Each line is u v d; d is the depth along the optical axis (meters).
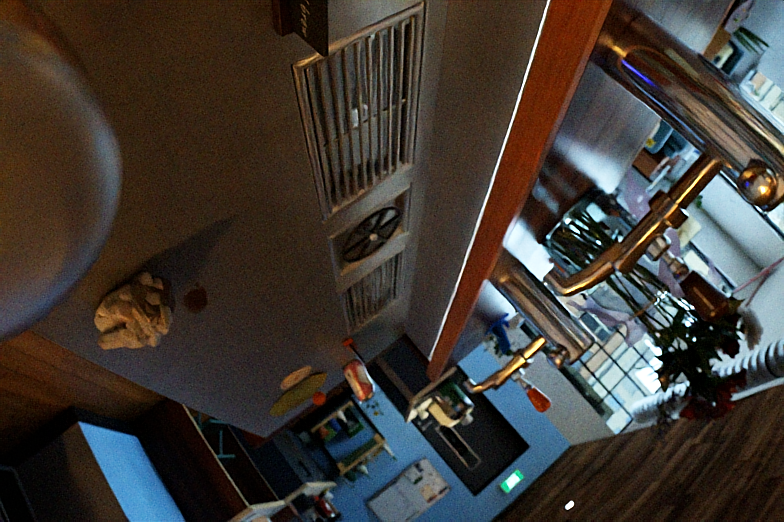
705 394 0.722
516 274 0.905
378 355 1.613
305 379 1.253
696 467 2.555
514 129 0.520
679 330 0.773
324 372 1.326
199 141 0.430
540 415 6.115
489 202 0.658
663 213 0.416
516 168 0.561
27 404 1.927
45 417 2.105
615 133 0.686
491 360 6.461
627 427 6.064
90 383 2.189
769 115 0.346
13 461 2.042
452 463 6.005
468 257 0.819
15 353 1.651
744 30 4.881
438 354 1.349
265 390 1.107
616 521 2.844
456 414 4.070
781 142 0.335
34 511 1.947
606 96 0.516
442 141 0.708
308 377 1.258
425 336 1.437
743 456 2.155
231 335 0.776
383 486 5.741
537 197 0.643
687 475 2.563
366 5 0.435
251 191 0.540
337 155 0.644
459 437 6.153
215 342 0.755
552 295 0.893
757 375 3.391
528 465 5.828
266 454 3.653
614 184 1.067
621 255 0.448
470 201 0.746
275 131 0.492
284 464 3.621
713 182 7.039
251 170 0.512
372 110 0.576
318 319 0.987
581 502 3.726
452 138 0.680
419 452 5.930
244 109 0.439
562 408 6.148
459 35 0.528
